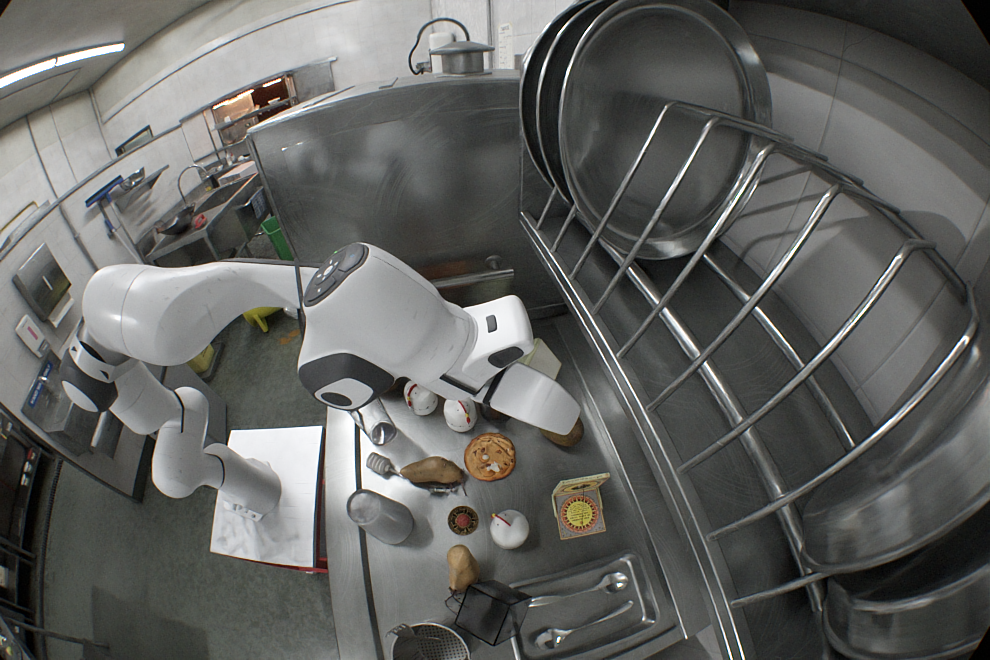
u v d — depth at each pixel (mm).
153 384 361
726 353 251
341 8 2404
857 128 127
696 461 162
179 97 2340
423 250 646
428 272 693
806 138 197
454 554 420
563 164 231
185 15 1482
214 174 3029
